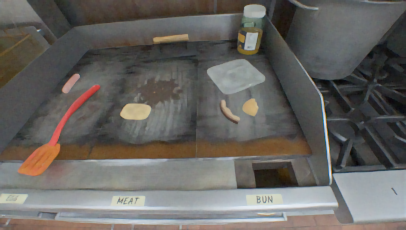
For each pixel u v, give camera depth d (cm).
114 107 49.3
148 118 45.7
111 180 37.0
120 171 38.3
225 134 40.9
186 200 31.3
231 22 66.6
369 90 47.9
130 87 54.9
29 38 56.6
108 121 45.8
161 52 66.6
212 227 101.6
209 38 72.4
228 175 36.4
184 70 59.3
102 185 36.3
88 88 56.1
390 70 55.3
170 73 58.6
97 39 71.8
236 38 72.4
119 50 72.5
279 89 50.2
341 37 40.4
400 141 37.2
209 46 69.6
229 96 49.4
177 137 41.1
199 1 65.5
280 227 99.4
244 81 53.5
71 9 66.6
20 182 37.6
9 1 49.9
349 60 44.9
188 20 65.8
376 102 47.7
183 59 64.1
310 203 29.6
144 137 41.7
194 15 70.1
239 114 44.7
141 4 66.0
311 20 43.0
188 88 52.8
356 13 35.5
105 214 57.7
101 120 46.2
